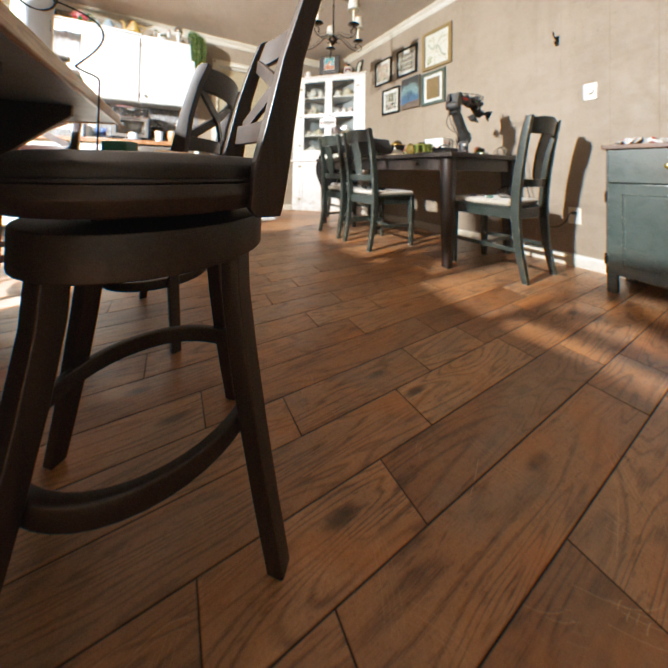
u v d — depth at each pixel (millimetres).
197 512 500
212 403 733
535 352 965
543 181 1718
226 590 408
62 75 733
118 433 646
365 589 412
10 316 1135
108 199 311
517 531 482
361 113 4000
